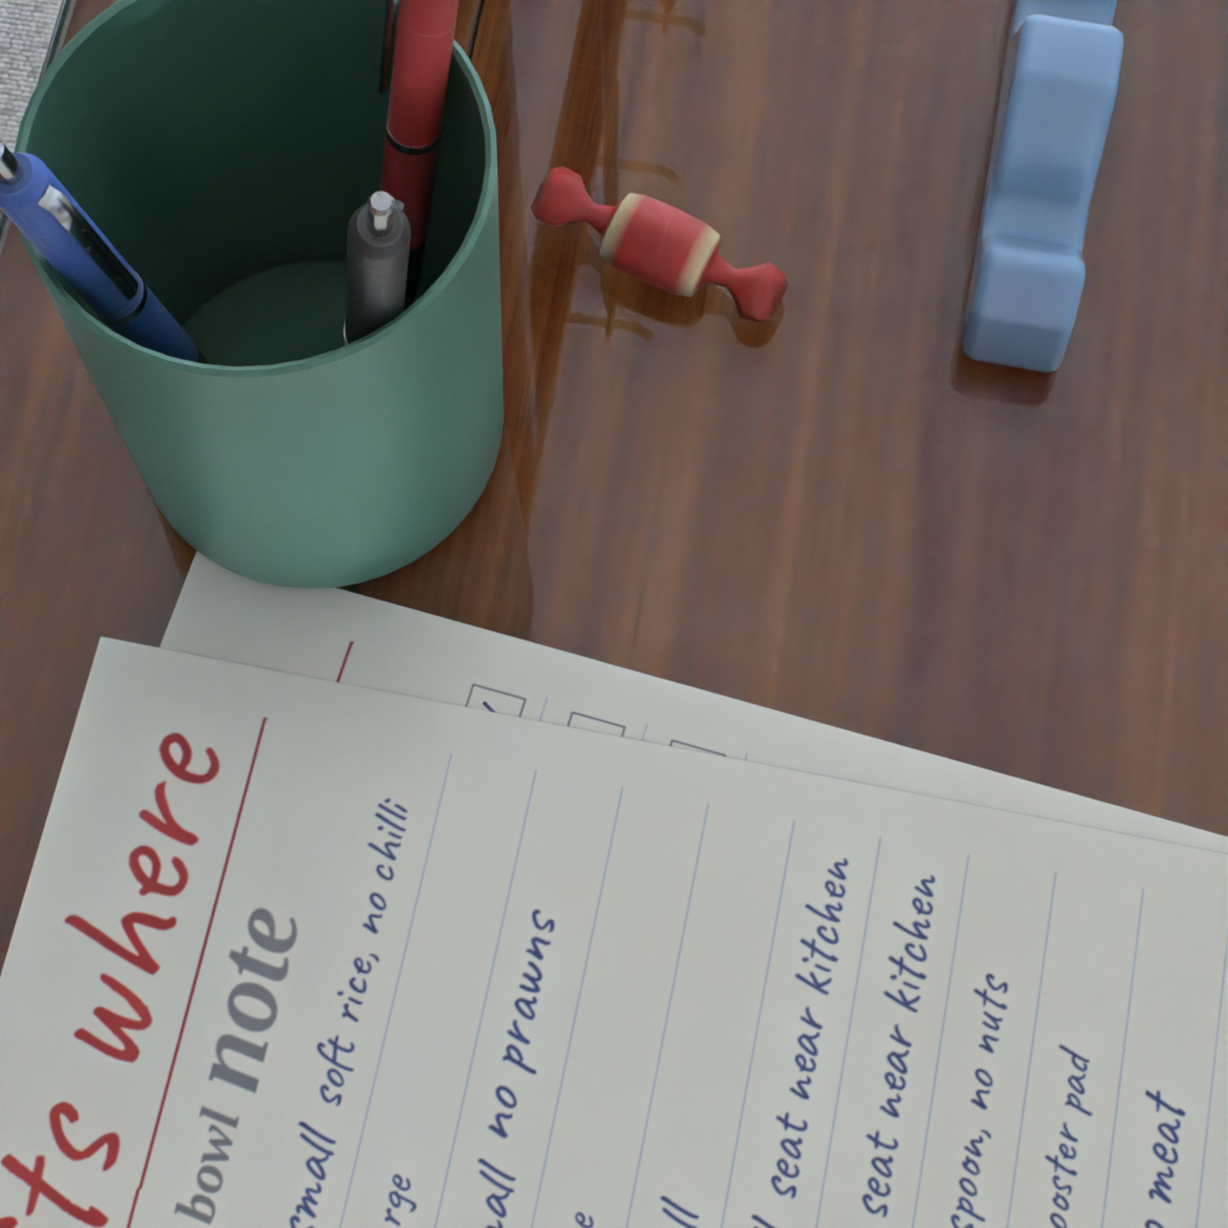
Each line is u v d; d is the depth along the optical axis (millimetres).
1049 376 528
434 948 474
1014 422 524
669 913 477
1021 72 501
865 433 523
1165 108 554
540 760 488
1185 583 511
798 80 556
